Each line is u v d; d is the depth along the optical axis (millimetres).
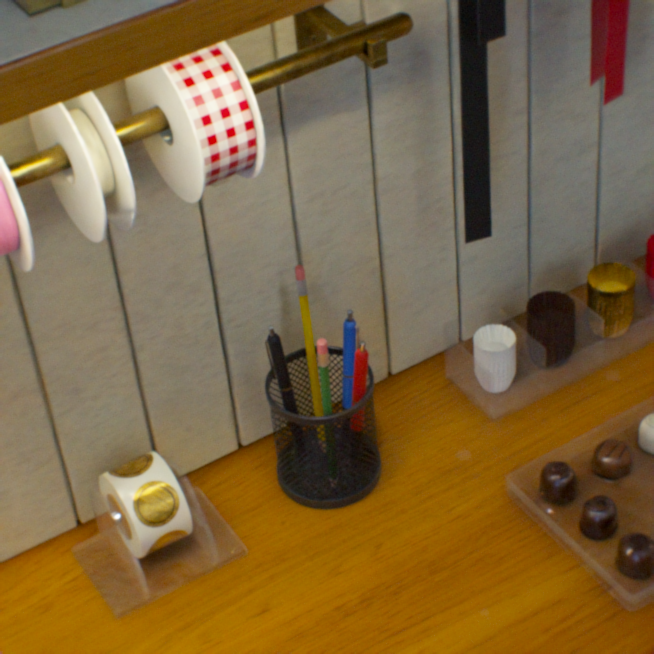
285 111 1158
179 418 1267
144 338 1203
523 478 1274
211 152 983
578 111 1318
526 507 1251
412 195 1270
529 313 1334
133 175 1117
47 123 984
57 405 1193
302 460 1295
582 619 1167
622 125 1356
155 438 1265
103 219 962
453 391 1355
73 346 1171
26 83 803
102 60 819
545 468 1243
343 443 1225
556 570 1202
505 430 1316
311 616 1188
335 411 1348
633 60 1320
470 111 1172
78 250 1126
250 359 1273
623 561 1183
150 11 822
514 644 1155
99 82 825
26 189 1076
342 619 1184
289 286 1253
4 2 842
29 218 1090
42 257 1113
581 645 1149
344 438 1288
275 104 1149
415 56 1194
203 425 1285
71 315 1154
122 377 1212
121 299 1180
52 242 1111
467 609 1182
